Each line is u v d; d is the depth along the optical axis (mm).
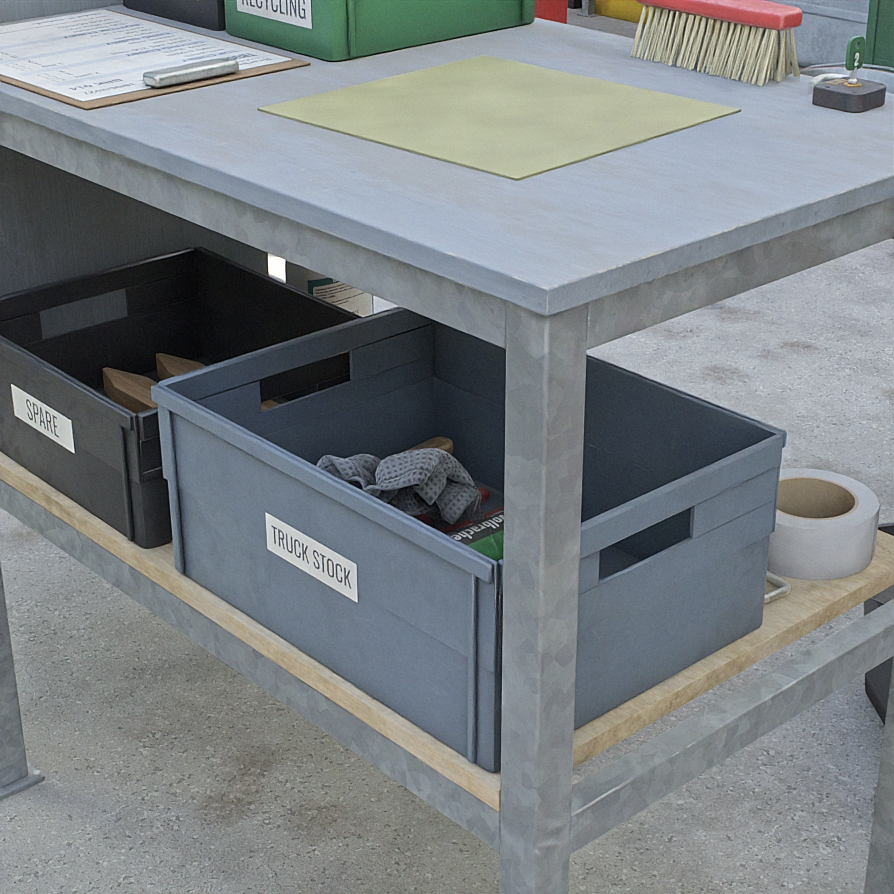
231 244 1924
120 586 1529
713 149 1241
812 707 2046
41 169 1733
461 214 1106
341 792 1900
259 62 1478
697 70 1462
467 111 1333
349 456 1558
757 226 1097
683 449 1381
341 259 1138
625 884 1759
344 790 1903
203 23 1620
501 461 1559
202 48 1528
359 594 1254
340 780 1920
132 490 1473
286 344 1467
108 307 1840
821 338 3105
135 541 1497
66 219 1771
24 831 1840
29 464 1622
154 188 1289
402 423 1590
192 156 1230
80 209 1778
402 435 1595
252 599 1374
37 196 1739
